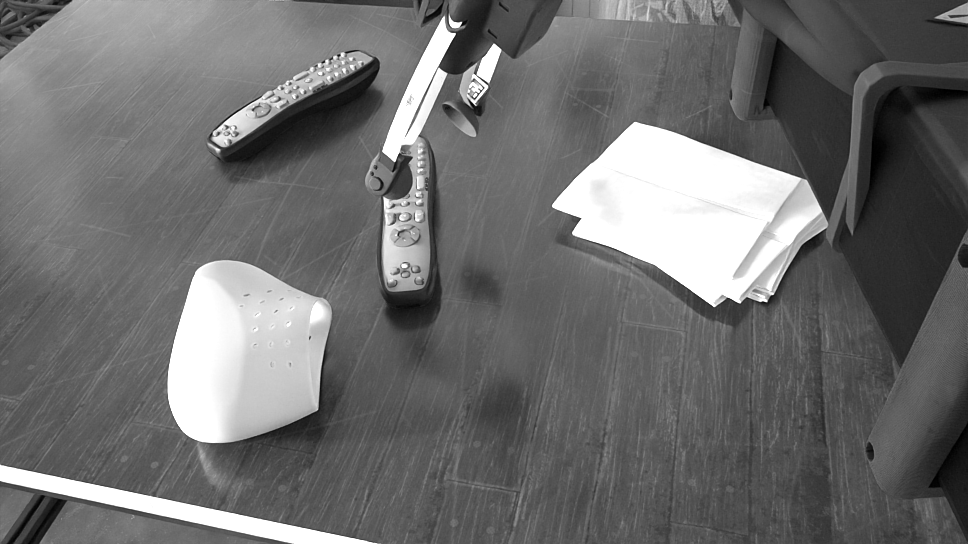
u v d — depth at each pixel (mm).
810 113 188
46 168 884
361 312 702
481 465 587
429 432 610
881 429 142
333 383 649
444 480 581
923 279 142
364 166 849
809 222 709
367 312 702
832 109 175
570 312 686
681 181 760
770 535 536
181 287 739
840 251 179
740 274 675
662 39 989
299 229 785
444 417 619
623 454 586
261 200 820
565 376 639
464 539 548
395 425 617
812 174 189
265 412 580
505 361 654
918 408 129
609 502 560
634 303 688
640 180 765
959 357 118
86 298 737
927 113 143
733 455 580
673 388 624
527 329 676
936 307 122
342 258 752
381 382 647
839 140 173
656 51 971
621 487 568
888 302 155
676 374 633
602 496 564
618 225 722
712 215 724
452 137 875
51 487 622
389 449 602
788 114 202
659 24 1015
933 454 133
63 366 681
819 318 663
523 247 746
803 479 563
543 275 719
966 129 139
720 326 664
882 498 549
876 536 530
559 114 892
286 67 1002
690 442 589
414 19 1067
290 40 1049
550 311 688
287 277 739
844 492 554
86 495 616
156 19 1116
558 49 989
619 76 938
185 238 787
